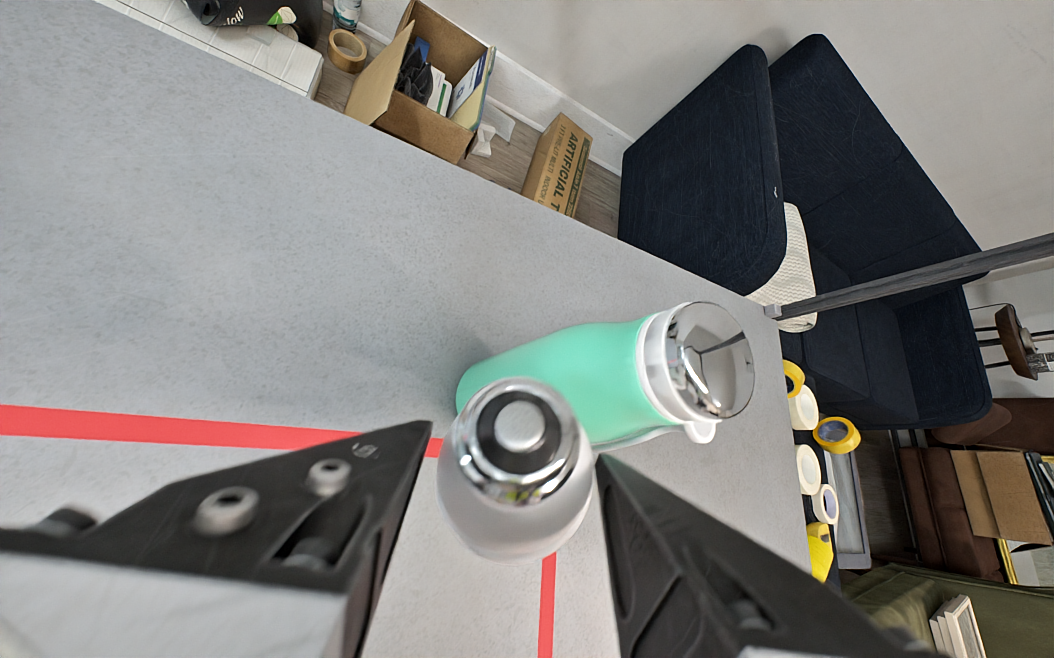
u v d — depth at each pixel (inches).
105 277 8.90
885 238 62.43
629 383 6.80
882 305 76.14
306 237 11.42
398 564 10.76
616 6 43.44
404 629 10.48
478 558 11.98
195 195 10.19
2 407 7.66
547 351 8.62
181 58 10.74
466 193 14.89
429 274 13.28
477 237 14.69
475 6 44.24
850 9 42.46
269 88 11.83
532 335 15.03
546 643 12.51
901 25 43.68
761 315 25.35
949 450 80.05
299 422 10.27
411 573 10.88
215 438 9.28
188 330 9.48
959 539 72.71
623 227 52.29
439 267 13.54
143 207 9.55
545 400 3.04
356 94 41.50
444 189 14.39
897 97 52.01
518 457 2.72
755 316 24.89
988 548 76.72
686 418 6.48
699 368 5.95
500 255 15.08
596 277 17.72
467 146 45.93
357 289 11.87
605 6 43.50
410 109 39.20
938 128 56.26
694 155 44.43
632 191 52.87
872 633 2.35
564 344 8.31
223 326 9.87
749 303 24.86
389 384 11.73
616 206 65.16
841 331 61.04
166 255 9.58
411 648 10.47
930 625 57.36
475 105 42.78
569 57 49.28
